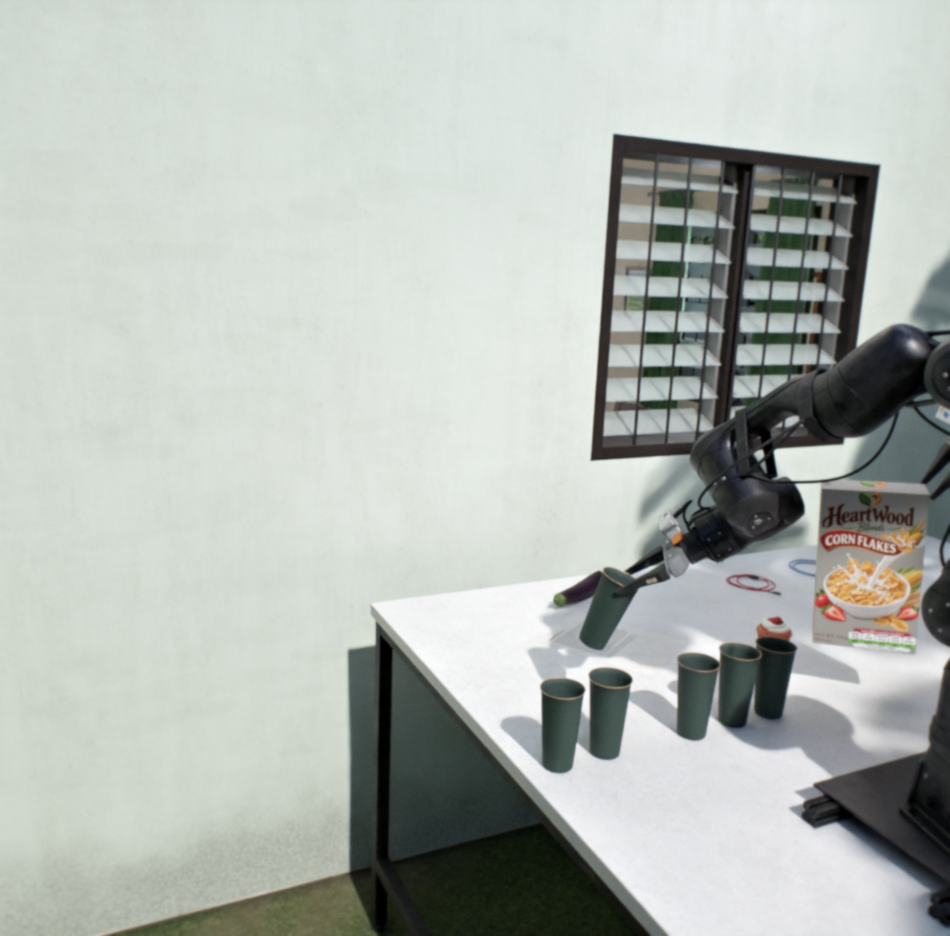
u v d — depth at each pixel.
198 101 1.906
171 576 2.098
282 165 2.006
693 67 2.396
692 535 1.525
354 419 2.205
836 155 2.664
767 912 1.130
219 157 1.947
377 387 2.213
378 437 2.242
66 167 1.829
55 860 2.126
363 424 2.218
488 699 1.660
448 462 2.339
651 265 5.560
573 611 2.107
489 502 2.417
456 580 2.426
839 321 2.875
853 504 1.634
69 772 2.095
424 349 2.244
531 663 1.819
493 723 1.573
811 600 2.240
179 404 2.023
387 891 2.145
